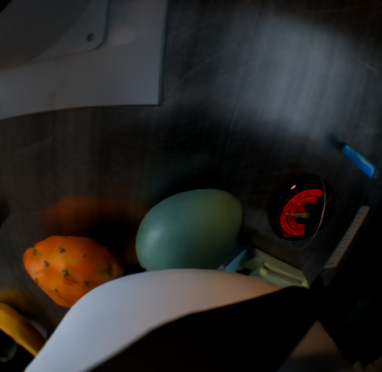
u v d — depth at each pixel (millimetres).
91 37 107
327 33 125
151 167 168
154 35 112
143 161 166
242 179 180
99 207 181
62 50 104
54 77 115
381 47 127
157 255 138
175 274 55
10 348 291
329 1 111
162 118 152
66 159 159
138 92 128
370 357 1611
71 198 175
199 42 130
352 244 566
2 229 184
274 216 188
